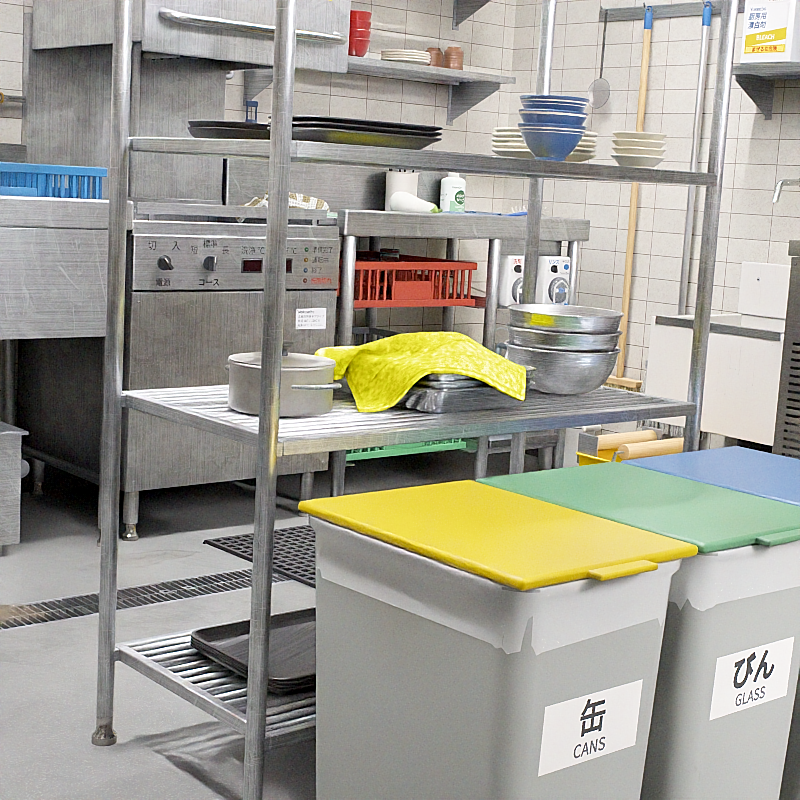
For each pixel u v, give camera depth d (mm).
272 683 2084
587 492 1973
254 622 1912
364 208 4555
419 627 1669
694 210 4383
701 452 2337
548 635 1570
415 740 1694
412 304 4068
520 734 1580
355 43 4289
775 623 1870
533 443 4408
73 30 3573
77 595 3066
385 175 4590
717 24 4279
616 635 1653
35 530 3589
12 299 3191
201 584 3203
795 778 2038
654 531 1776
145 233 3406
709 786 1841
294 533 3668
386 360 2232
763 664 1867
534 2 4860
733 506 1936
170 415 2109
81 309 3307
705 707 1800
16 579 3158
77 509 3833
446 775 1655
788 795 2049
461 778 1635
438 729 1659
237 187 4229
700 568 1751
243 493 4139
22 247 3188
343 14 3669
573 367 2413
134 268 3392
